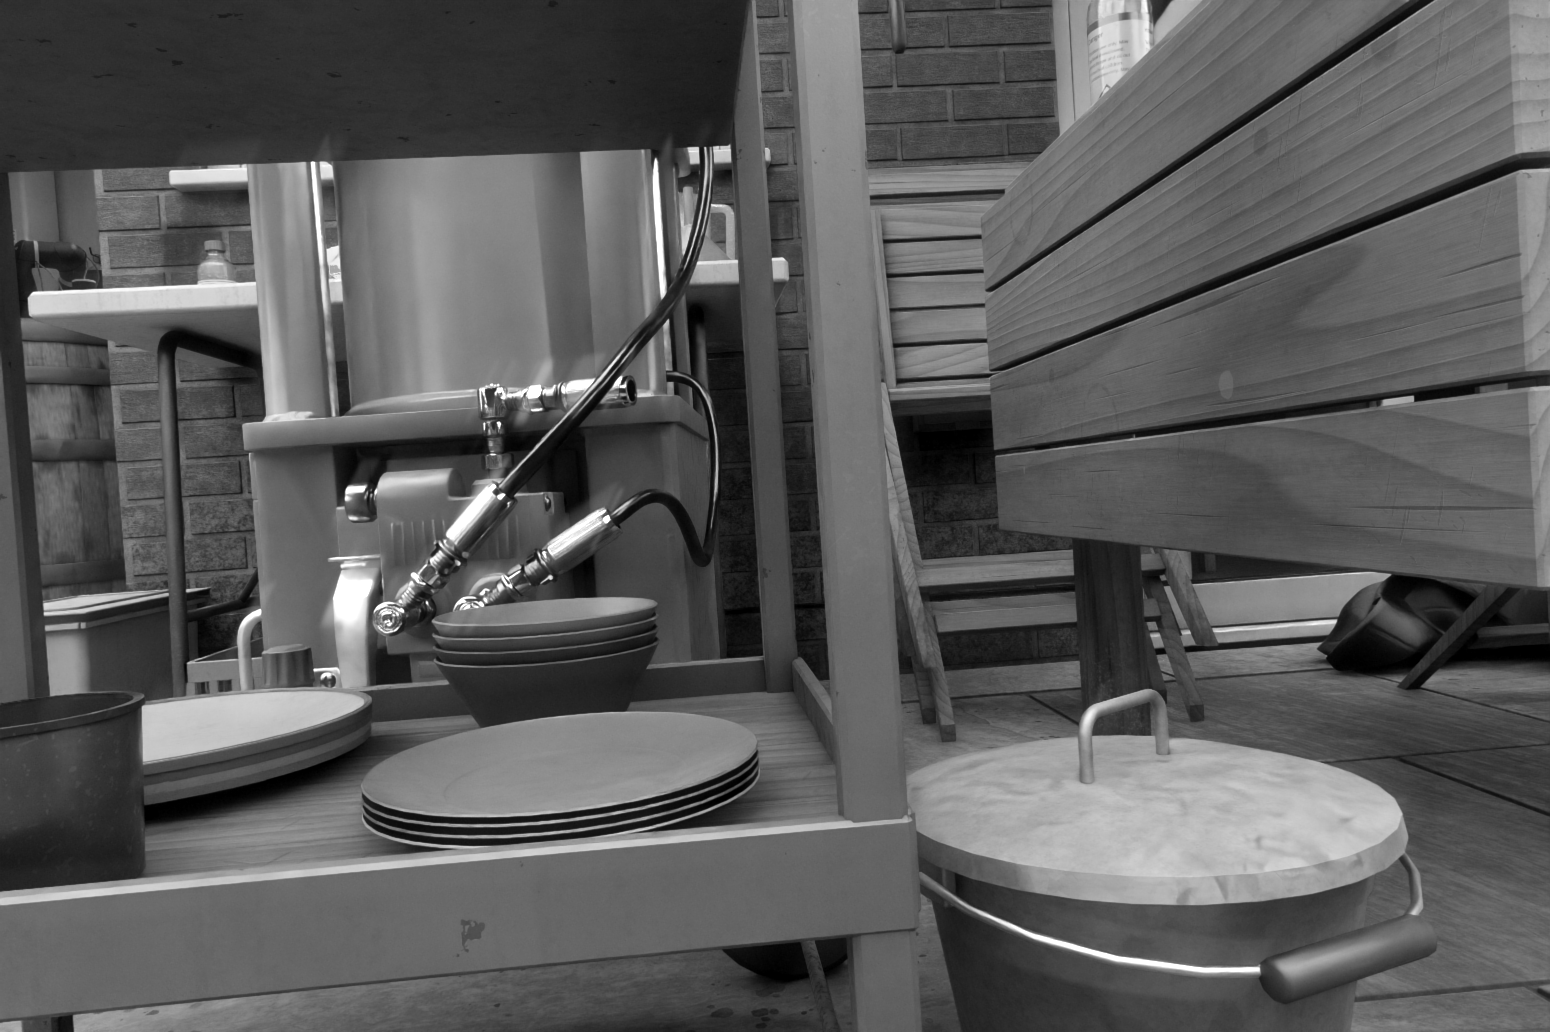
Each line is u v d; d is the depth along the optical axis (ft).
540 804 1.675
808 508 7.497
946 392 6.686
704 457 4.766
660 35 2.067
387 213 3.710
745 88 2.754
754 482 2.778
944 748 5.342
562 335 3.746
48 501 8.204
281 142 2.523
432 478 3.366
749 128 2.757
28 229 16.564
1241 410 2.456
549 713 2.260
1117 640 4.139
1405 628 6.393
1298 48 2.158
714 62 2.213
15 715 1.675
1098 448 3.309
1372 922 3.081
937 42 7.516
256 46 2.010
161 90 2.185
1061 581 5.885
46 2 1.801
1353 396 2.049
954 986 1.901
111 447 8.570
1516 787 4.201
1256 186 2.335
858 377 1.398
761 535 2.773
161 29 1.920
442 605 3.296
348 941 1.356
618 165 3.544
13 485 2.639
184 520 7.198
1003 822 1.735
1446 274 1.787
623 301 3.553
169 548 5.440
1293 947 1.600
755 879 1.393
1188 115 2.618
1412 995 2.685
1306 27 2.128
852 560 1.401
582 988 2.973
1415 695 5.865
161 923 1.339
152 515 7.174
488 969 1.370
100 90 2.168
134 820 1.586
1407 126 1.857
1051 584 7.630
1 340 2.632
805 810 1.750
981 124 7.558
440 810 1.600
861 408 1.399
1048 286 3.647
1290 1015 1.619
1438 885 3.313
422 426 3.511
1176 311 2.739
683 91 2.360
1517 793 4.129
